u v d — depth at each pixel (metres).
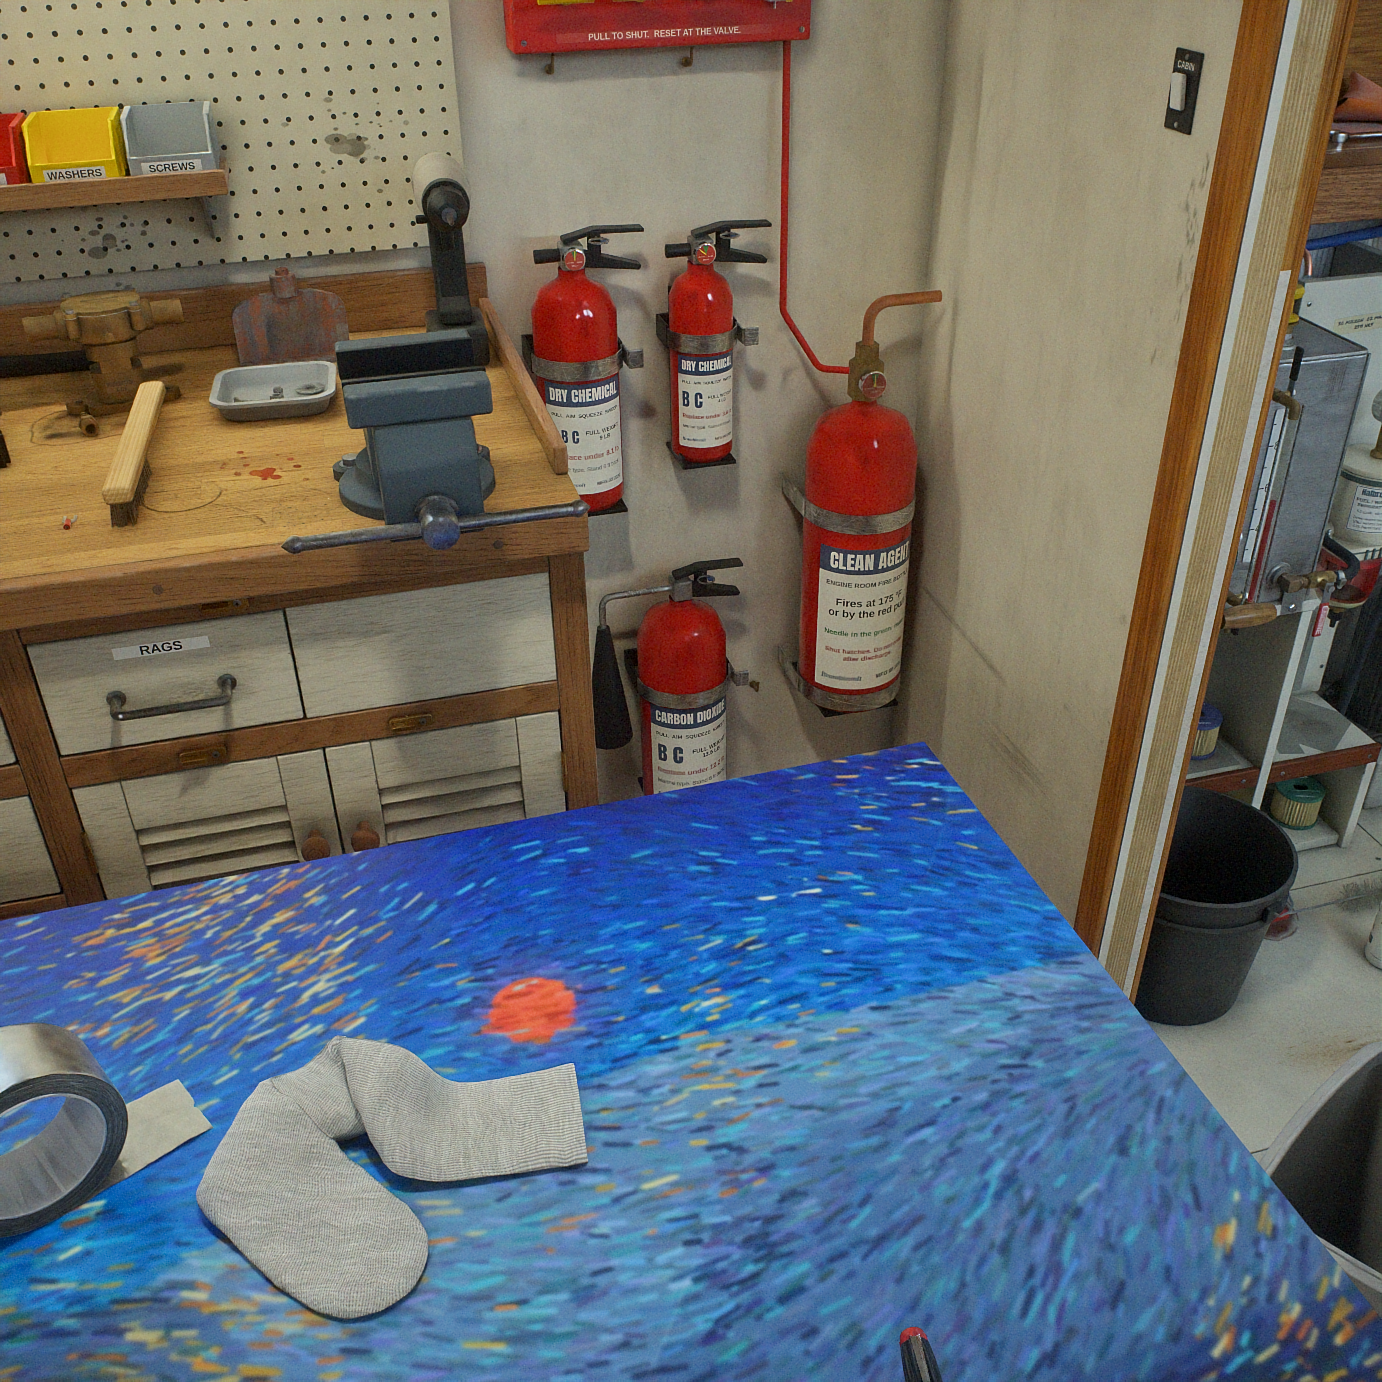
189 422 1.473
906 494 1.900
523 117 1.659
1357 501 1.958
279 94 1.552
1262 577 1.818
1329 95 1.203
